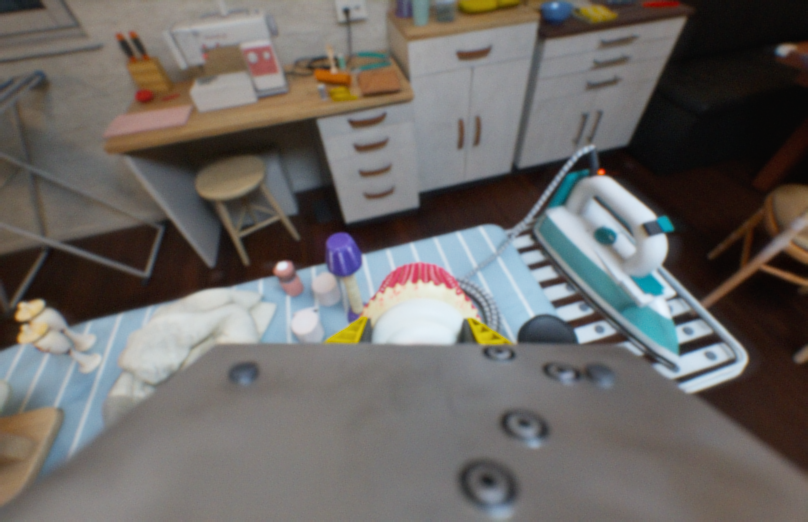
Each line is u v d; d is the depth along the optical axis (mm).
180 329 417
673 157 1959
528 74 1631
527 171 2196
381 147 1567
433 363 80
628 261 469
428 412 62
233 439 55
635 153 2196
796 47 1424
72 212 1929
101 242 2000
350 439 56
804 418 1192
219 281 1753
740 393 1257
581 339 496
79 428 434
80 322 1635
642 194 2004
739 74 1908
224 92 1343
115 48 1470
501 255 582
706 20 1953
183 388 70
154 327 412
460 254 589
